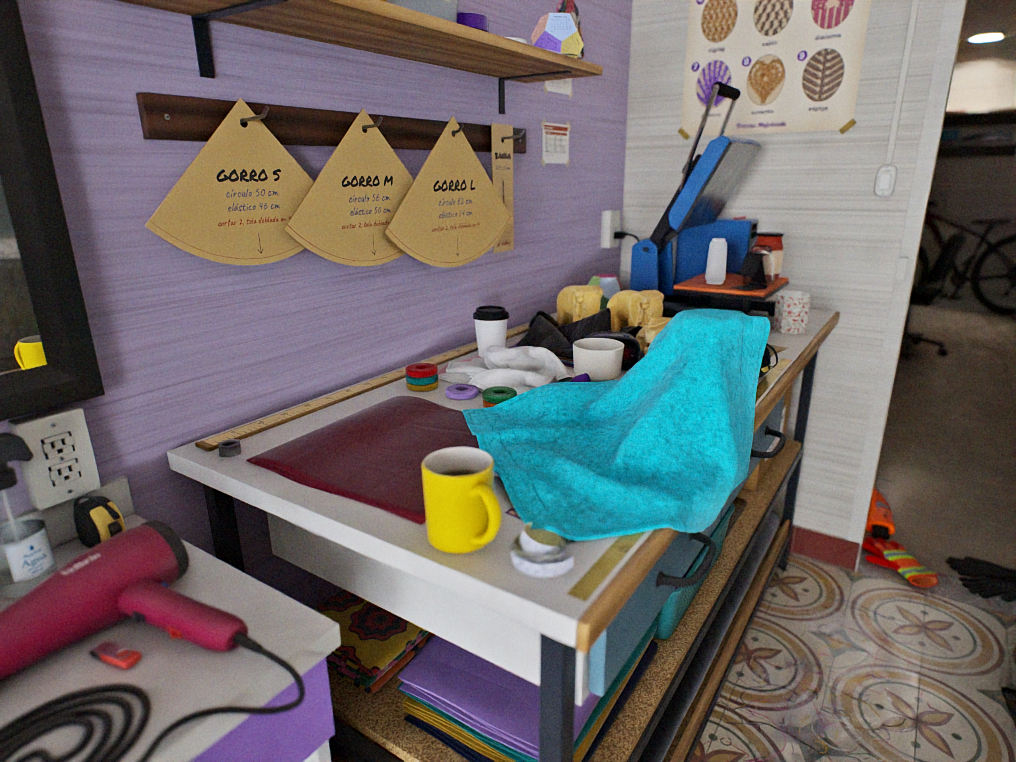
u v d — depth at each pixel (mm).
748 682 1660
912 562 2110
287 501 813
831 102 1800
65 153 809
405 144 1279
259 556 1170
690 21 1949
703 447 899
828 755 1448
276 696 680
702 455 893
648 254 1809
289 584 1242
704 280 1780
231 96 979
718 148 1547
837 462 2054
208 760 620
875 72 1726
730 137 1561
